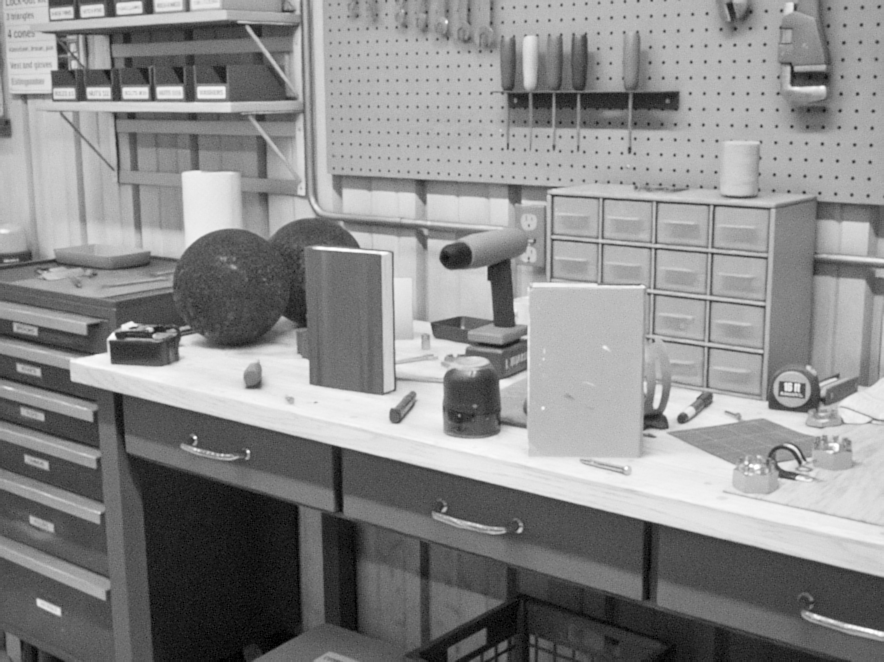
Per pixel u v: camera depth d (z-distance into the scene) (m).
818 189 1.874
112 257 2.750
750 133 1.928
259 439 1.896
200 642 2.594
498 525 1.585
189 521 2.528
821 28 1.804
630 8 2.023
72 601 2.584
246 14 2.403
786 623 1.378
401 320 2.267
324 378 1.921
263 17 2.439
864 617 1.317
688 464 1.522
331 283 1.879
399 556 2.613
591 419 1.541
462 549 1.669
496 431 1.656
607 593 1.547
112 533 2.188
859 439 1.609
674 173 2.024
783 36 1.825
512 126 2.212
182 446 1.954
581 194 1.956
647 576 1.502
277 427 1.814
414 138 2.361
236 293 2.139
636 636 2.079
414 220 2.404
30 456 2.587
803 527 1.309
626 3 2.026
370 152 2.438
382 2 2.354
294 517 2.778
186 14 2.434
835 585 1.333
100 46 2.963
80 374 2.114
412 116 2.355
